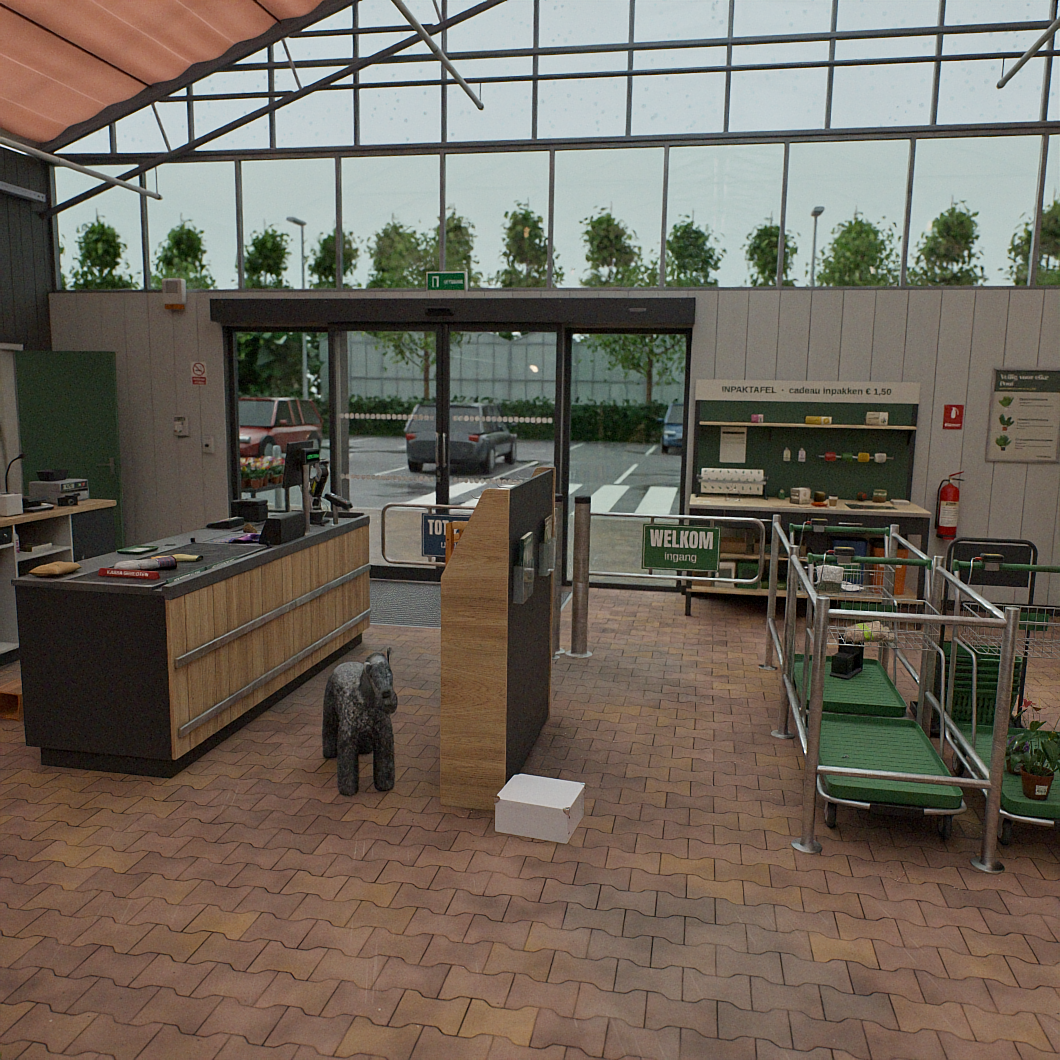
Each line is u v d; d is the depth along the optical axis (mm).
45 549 6090
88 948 2879
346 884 3275
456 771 3875
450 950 2900
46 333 8816
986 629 7053
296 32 7971
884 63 7148
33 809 3810
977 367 7355
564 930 3018
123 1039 2481
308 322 8331
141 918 3045
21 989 2679
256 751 4456
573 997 2685
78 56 7480
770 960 2876
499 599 3729
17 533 6295
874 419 7360
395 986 2721
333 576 5731
